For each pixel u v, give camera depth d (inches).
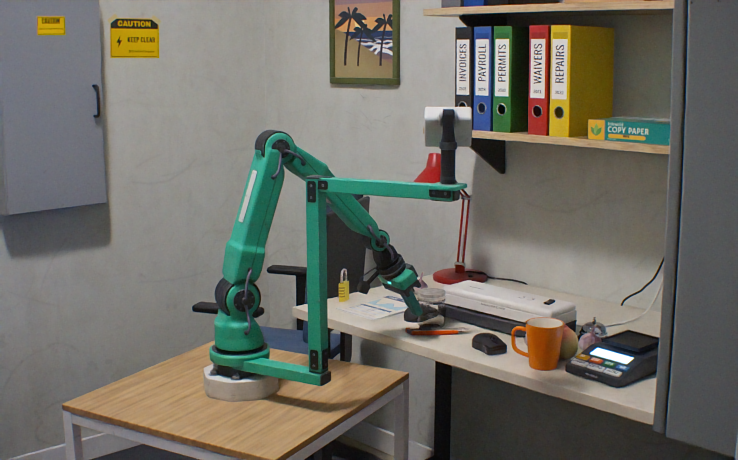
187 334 140.97
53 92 116.93
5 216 118.73
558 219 108.13
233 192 143.73
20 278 121.20
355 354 137.37
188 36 134.62
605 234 103.65
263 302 150.42
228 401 81.00
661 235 98.44
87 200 122.23
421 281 107.52
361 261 125.89
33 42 114.12
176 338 139.67
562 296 106.70
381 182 72.36
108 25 125.54
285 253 146.64
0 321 119.87
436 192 70.27
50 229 123.43
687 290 31.87
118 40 126.85
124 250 131.76
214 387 81.50
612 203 102.49
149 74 131.01
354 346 137.31
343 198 84.55
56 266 124.68
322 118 136.33
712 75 30.20
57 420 127.29
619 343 80.72
